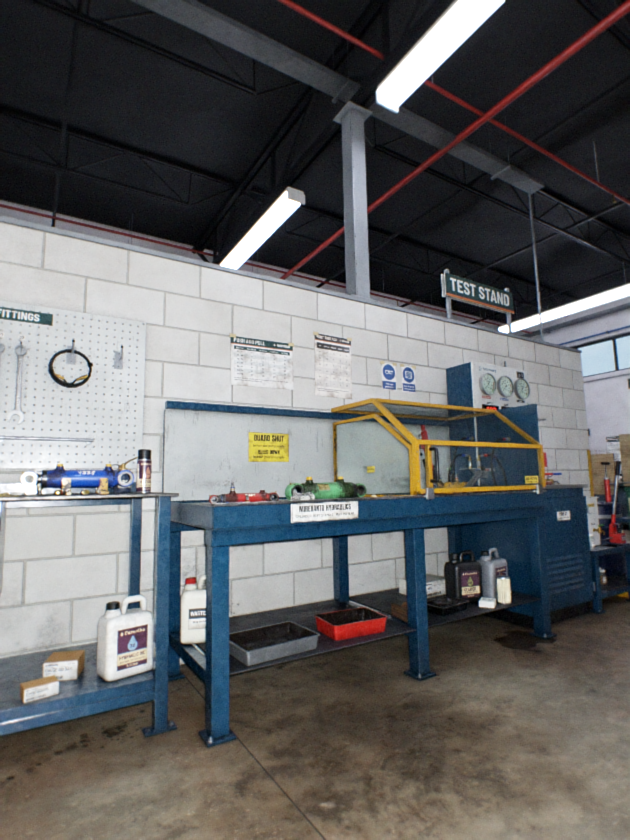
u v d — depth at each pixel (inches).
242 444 105.54
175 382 102.40
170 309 103.67
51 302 91.36
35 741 67.34
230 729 69.59
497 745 64.76
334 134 152.91
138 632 72.58
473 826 49.45
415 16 119.80
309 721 72.56
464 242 279.52
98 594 89.81
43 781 58.05
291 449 111.91
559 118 181.45
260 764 61.46
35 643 83.57
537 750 63.24
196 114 176.85
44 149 193.83
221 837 48.56
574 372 186.43
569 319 382.68
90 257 96.12
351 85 140.32
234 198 224.21
